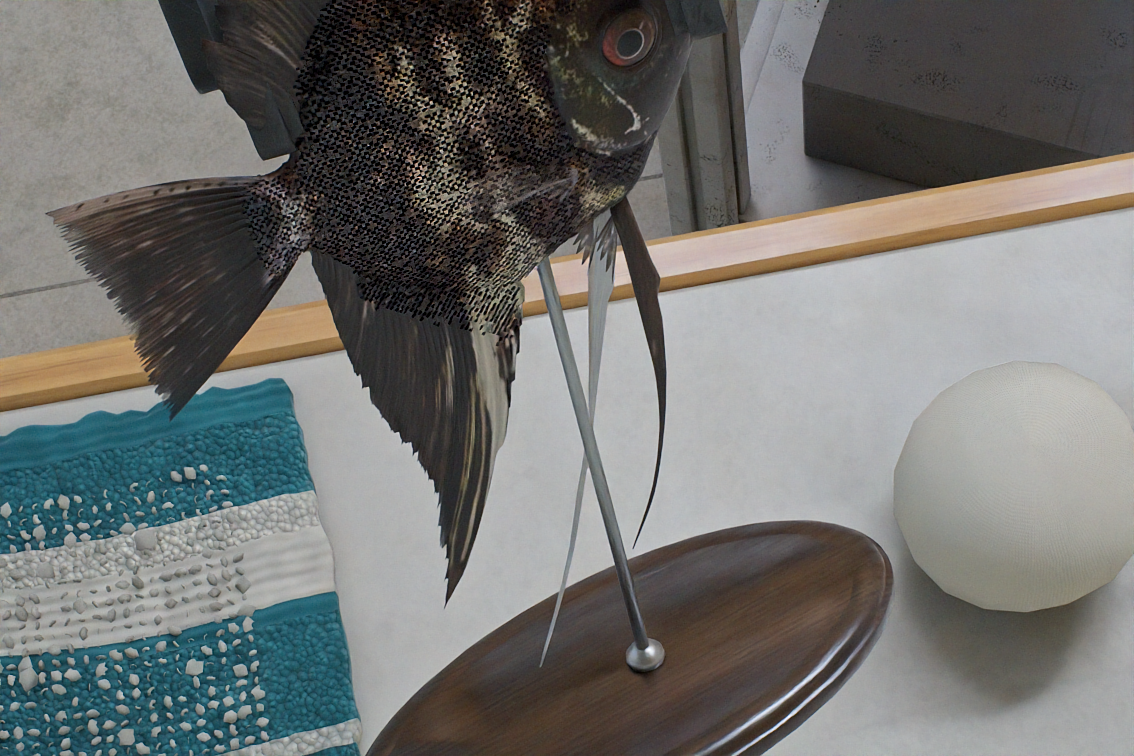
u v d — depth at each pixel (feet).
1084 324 2.571
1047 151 5.026
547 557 2.542
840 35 5.127
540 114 1.234
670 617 1.504
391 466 2.591
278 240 1.218
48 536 2.586
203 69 1.203
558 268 2.645
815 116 5.217
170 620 2.544
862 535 1.526
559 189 1.265
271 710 2.496
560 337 1.331
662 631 1.497
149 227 1.186
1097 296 2.580
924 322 2.589
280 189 1.206
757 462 2.555
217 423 2.603
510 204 1.238
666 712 1.449
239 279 1.224
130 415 2.620
